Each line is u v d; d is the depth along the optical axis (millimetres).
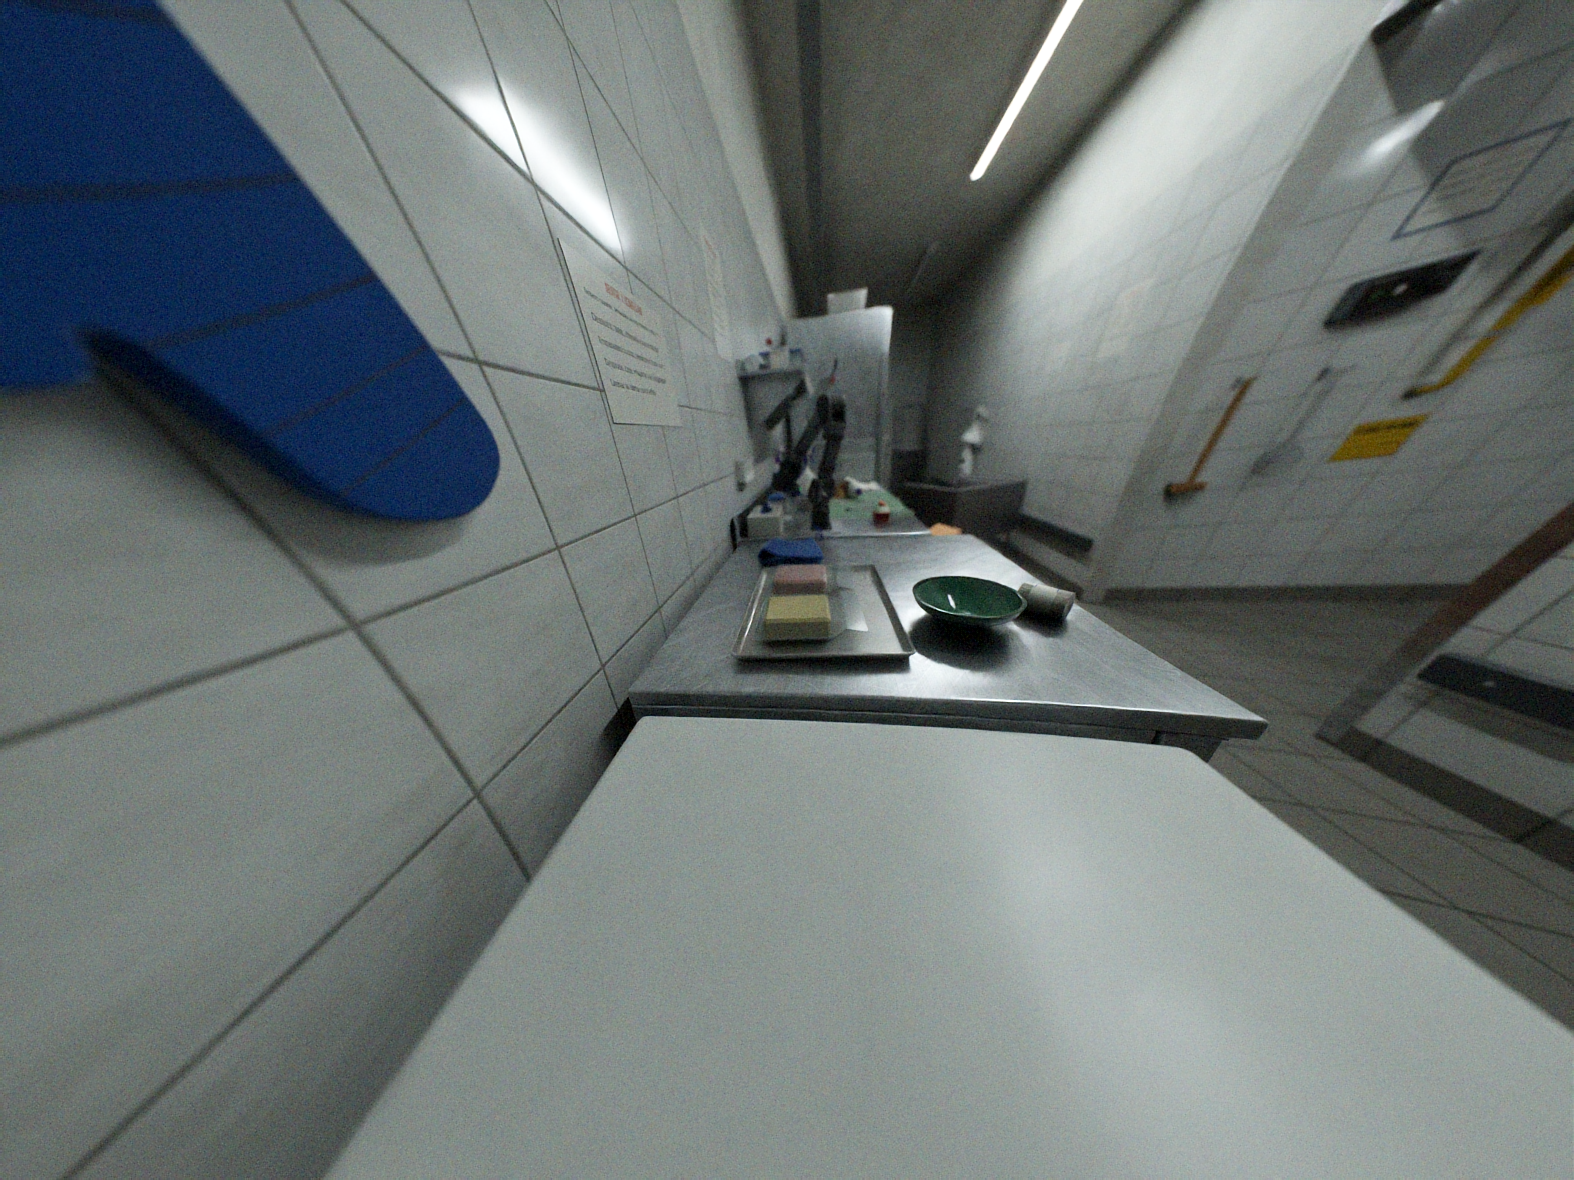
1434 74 1550
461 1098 228
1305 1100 220
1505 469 1968
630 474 628
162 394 217
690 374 918
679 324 862
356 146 316
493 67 442
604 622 549
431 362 305
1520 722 1151
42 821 207
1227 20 1945
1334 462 1981
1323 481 2016
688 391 901
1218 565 2227
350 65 325
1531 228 1678
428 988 346
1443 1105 226
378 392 273
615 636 577
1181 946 259
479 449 336
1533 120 1589
